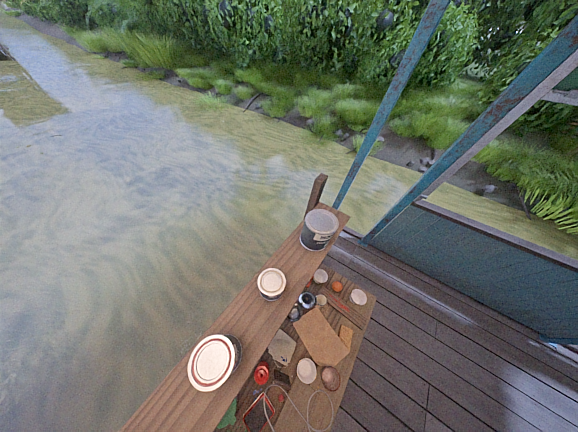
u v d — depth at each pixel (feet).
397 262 6.886
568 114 11.855
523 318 5.343
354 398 4.362
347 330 2.919
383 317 5.581
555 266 3.968
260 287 1.272
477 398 4.469
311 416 2.292
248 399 2.409
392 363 4.848
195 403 1.056
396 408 4.284
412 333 5.335
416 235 5.558
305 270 1.641
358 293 3.304
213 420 1.017
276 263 1.672
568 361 5.075
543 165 12.053
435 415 4.240
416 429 4.079
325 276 3.434
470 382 4.666
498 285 5.087
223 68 23.249
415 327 5.444
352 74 20.531
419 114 15.432
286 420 2.259
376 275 6.493
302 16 16.526
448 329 5.458
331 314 3.147
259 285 1.281
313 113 17.134
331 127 16.973
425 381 4.698
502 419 4.250
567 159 11.806
